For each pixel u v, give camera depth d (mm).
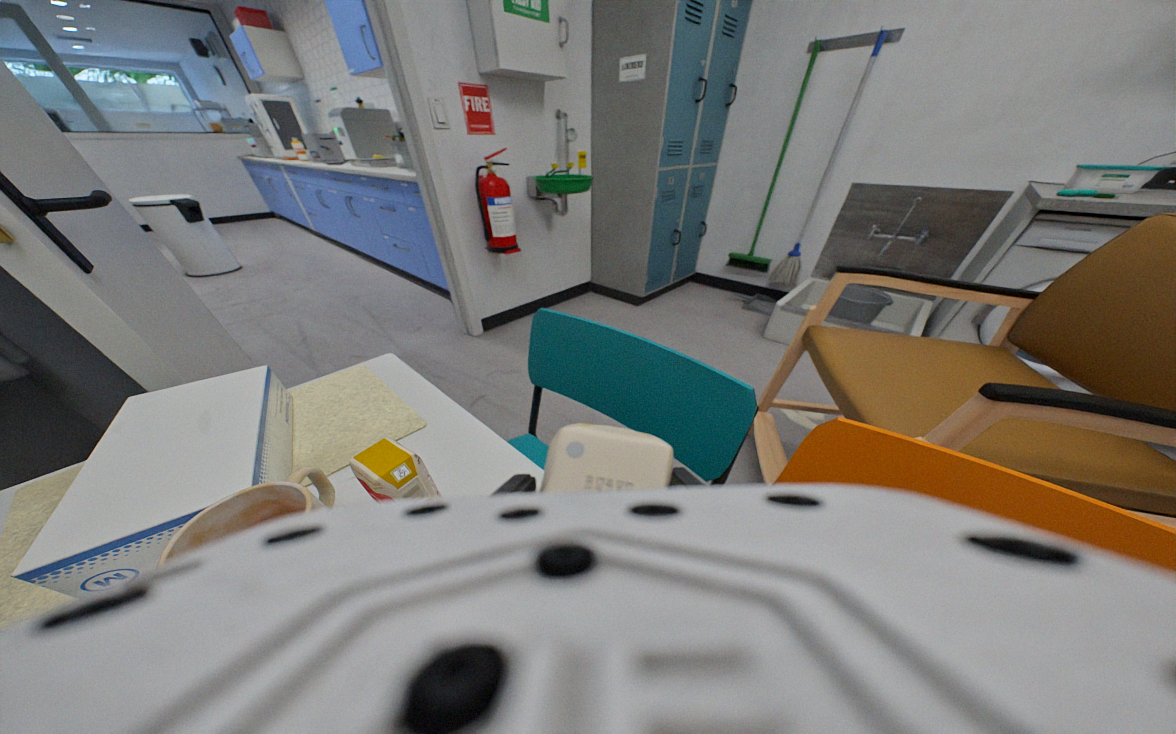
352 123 2559
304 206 3743
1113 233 1087
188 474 302
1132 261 685
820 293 2174
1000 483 319
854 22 1575
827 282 2124
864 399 722
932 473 348
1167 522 536
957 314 1423
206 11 4061
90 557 251
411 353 1864
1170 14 1132
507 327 2118
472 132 1516
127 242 745
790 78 1808
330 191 2937
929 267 1813
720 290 2621
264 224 4829
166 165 4331
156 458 318
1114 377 681
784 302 1867
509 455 403
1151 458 594
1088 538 295
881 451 366
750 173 2139
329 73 3141
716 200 2349
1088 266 744
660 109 1657
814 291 2190
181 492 287
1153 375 625
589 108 1883
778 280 2243
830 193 1932
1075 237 1137
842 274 889
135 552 266
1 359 755
